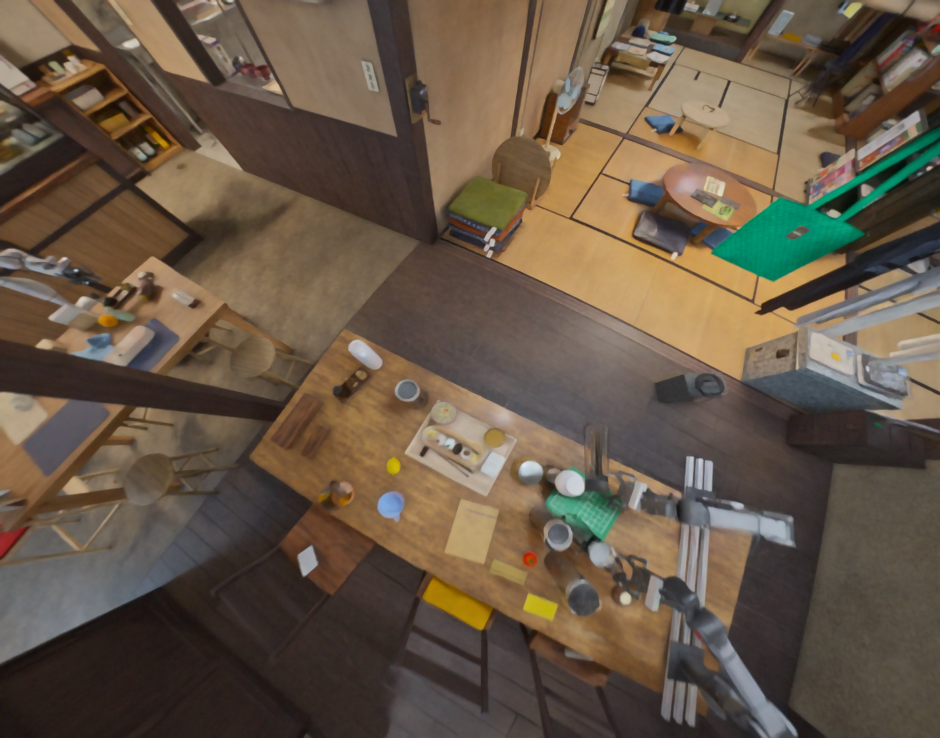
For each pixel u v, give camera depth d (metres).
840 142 3.017
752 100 3.315
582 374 1.891
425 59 1.142
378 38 0.993
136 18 1.463
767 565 1.460
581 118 3.008
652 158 2.763
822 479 1.628
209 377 1.873
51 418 1.058
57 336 1.797
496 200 1.991
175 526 1.529
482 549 0.975
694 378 1.574
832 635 1.234
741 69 3.655
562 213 2.426
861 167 2.065
